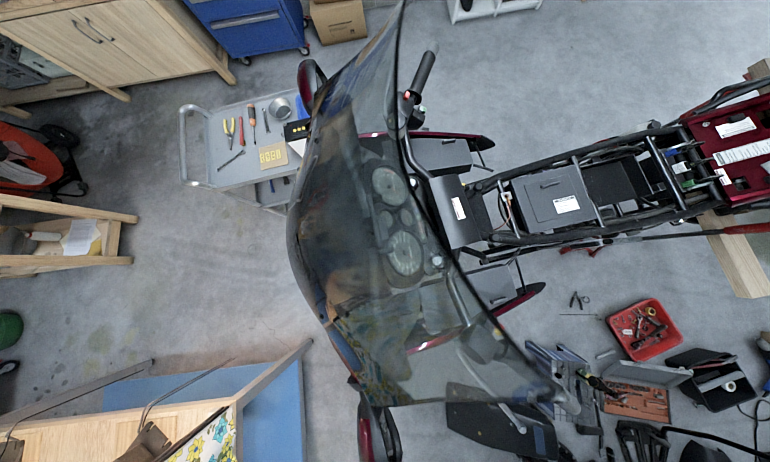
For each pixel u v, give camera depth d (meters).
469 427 1.265
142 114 2.011
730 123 0.637
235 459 0.762
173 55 1.682
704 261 1.458
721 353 1.246
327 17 1.789
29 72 1.827
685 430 1.107
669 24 1.811
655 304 1.391
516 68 1.832
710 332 1.379
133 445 0.779
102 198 1.871
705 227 0.886
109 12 1.381
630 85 1.732
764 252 1.443
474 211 0.656
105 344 1.631
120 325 1.651
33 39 1.472
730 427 1.283
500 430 1.180
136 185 1.872
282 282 1.627
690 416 1.306
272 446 1.221
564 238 0.655
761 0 1.794
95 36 1.498
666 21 1.818
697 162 0.663
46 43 1.503
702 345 1.369
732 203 0.624
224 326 1.596
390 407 1.424
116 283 1.716
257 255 1.680
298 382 1.276
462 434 1.287
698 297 1.421
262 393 1.276
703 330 1.384
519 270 0.640
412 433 1.388
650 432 1.264
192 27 1.644
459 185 0.497
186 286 1.673
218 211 1.773
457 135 0.692
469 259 1.565
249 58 1.974
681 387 1.317
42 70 1.858
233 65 2.045
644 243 1.505
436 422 1.390
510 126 1.737
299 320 1.567
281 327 1.566
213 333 1.592
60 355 1.639
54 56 1.588
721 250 0.856
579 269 1.502
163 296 1.670
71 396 1.187
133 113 2.020
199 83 2.033
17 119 2.103
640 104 1.697
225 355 1.557
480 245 1.579
